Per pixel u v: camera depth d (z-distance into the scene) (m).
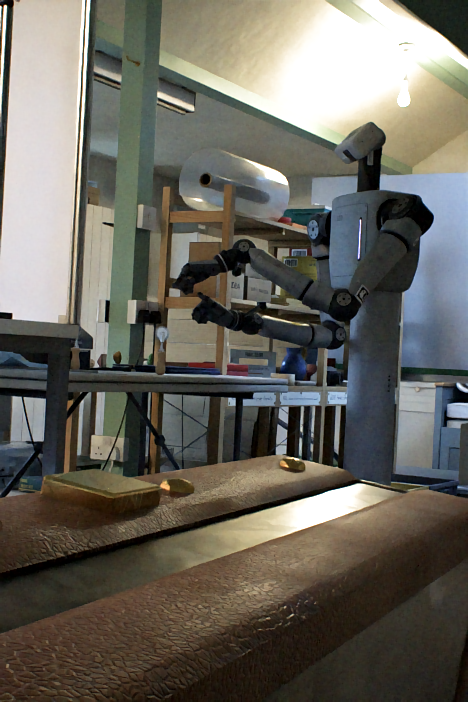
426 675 0.304
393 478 5.580
